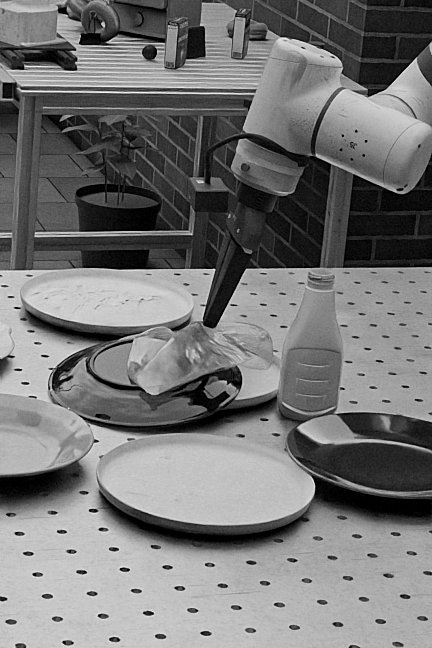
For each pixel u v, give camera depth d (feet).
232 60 14.902
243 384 8.923
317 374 8.561
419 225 15.711
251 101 8.707
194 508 7.600
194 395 8.502
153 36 15.317
